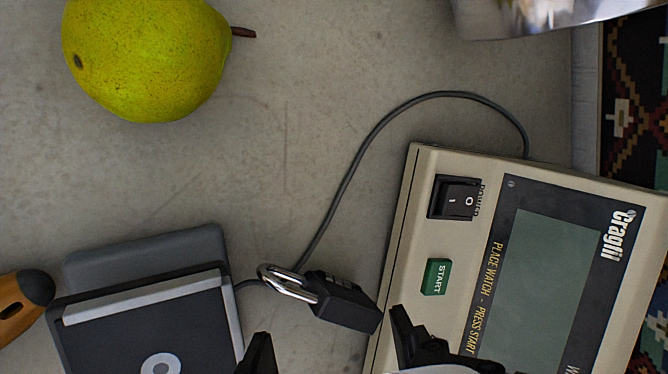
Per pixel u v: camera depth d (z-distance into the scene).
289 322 0.296
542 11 0.183
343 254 0.299
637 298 0.244
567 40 0.331
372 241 0.306
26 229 0.218
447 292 0.292
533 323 0.270
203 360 0.206
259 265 0.254
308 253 0.284
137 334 0.189
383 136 0.288
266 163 0.261
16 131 0.206
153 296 0.181
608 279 0.246
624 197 0.239
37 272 0.211
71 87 0.211
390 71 0.278
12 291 0.200
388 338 0.292
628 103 0.310
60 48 0.205
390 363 0.292
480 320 0.291
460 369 0.123
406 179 0.288
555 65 0.333
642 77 0.295
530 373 0.273
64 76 0.208
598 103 0.333
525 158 0.317
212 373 0.209
